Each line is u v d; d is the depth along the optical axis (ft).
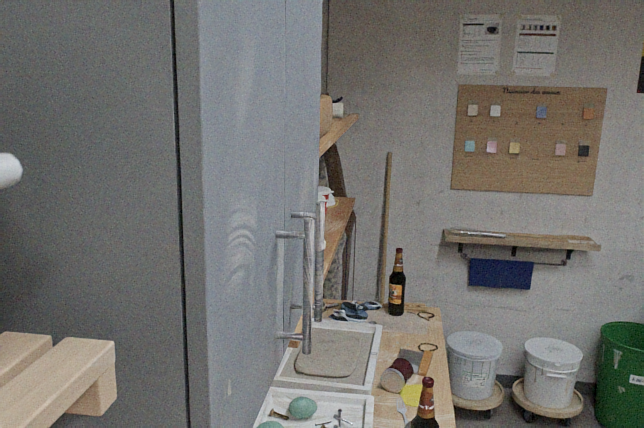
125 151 1.387
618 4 9.442
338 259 8.649
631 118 9.826
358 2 10.012
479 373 9.951
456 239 10.127
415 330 7.258
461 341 10.324
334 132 5.248
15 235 1.485
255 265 1.930
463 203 10.582
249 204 1.810
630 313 10.623
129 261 1.456
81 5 1.317
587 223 10.348
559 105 9.905
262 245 2.014
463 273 10.897
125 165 1.395
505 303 10.919
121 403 1.562
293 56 2.367
